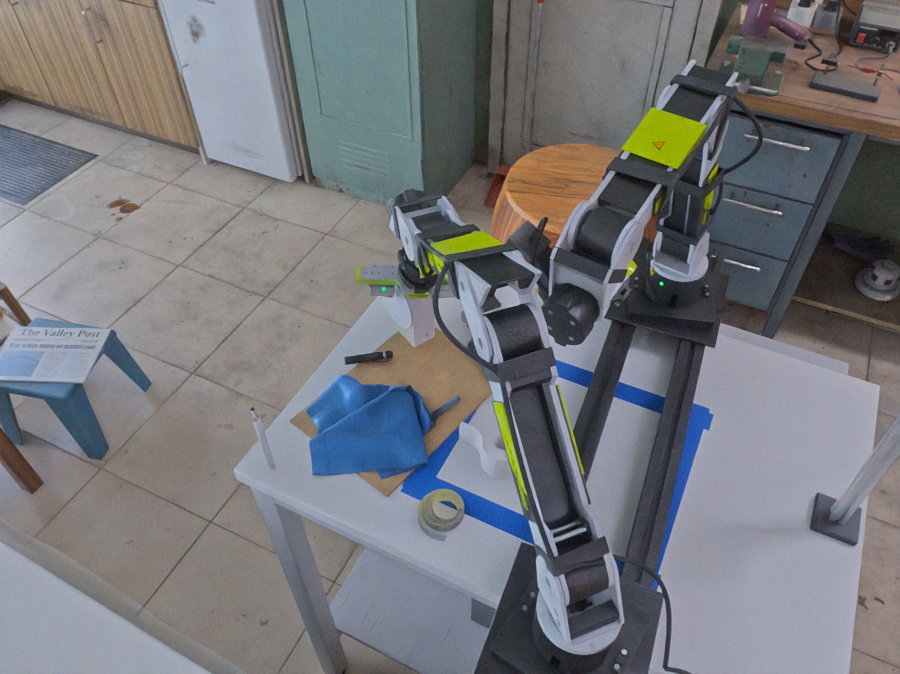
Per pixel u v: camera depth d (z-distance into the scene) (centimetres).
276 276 268.5
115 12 278.8
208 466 210.5
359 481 104.5
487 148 314.0
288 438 109.7
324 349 243.0
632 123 272.9
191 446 215.4
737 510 101.6
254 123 288.7
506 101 290.5
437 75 259.2
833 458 107.7
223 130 299.6
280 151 292.9
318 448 106.7
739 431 111.1
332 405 112.2
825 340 247.1
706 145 89.5
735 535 98.9
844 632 89.8
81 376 198.3
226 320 252.3
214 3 257.0
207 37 269.2
